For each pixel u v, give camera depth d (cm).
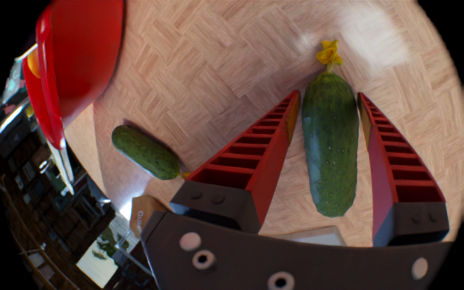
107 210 445.2
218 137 24.1
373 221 6.4
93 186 281.5
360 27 10.4
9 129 199.5
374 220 6.3
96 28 14.2
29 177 290.2
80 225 372.5
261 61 16.4
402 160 6.0
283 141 10.4
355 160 14.6
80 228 369.1
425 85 9.4
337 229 24.0
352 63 12.6
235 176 8.0
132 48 21.3
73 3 8.9
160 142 30.2
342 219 22.8
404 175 5.5
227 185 8.6
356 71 12.9
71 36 11.3
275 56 15.5
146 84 24.1
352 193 15.9
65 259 291.2
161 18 17.1
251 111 20.0
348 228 23.3
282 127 10.1
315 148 14.2
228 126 22.4
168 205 43.6
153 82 23.4
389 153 6.4
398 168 5.6
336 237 23.3
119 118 32.3
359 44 11.3
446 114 8.9
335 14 10.8
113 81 27.0
